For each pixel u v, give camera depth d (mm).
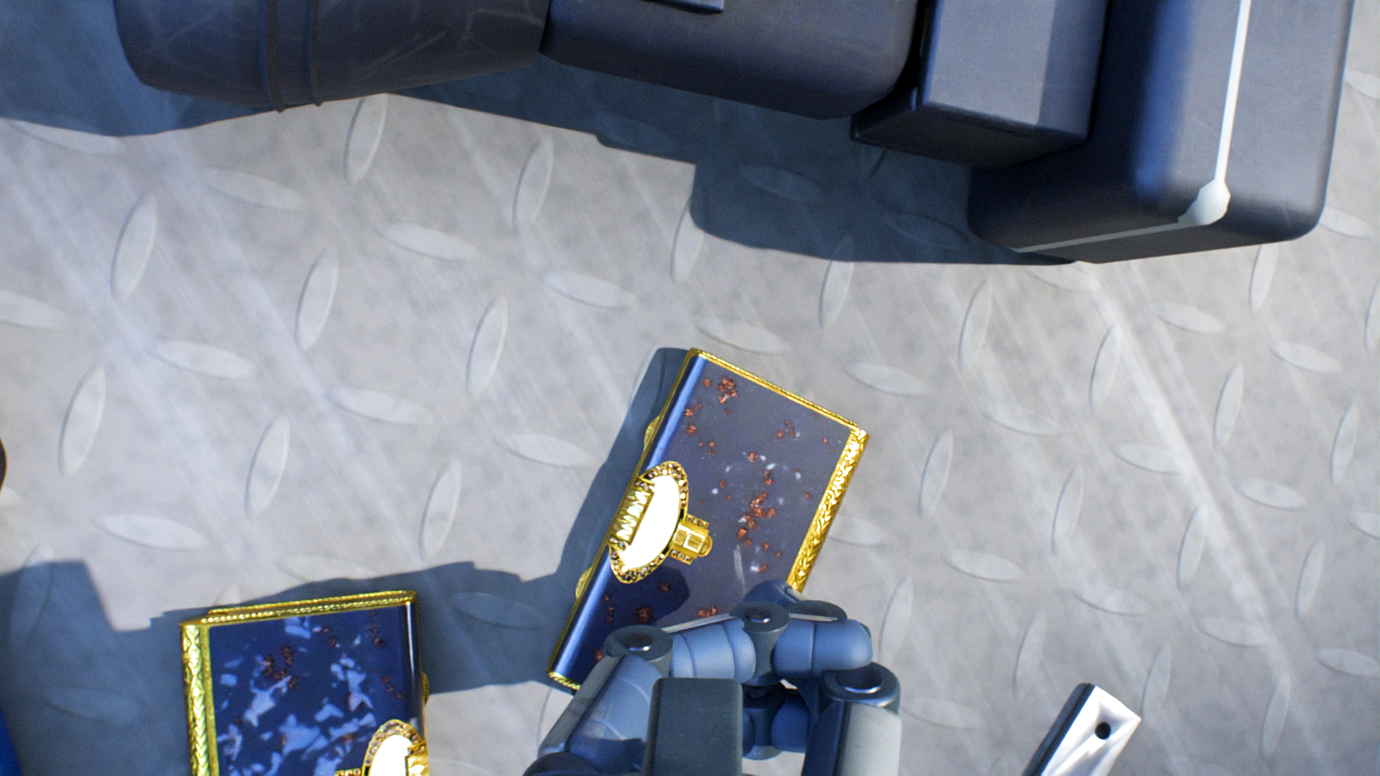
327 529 306
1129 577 362
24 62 287
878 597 342
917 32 282
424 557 312
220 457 299
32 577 290
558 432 319
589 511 322
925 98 267
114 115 292
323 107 303
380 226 307
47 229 289
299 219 302
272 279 301
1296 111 264
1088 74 276
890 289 341
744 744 258
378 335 308
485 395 315
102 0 290
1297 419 375
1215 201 260
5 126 286
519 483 317
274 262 301
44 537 290
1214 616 369
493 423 315
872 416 341
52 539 291
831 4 262
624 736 222
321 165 303
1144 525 362
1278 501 374
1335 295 377
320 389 305
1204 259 365
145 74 244
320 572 306
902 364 342
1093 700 355
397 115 308
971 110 270
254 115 299
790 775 337
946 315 345
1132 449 361
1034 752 355
